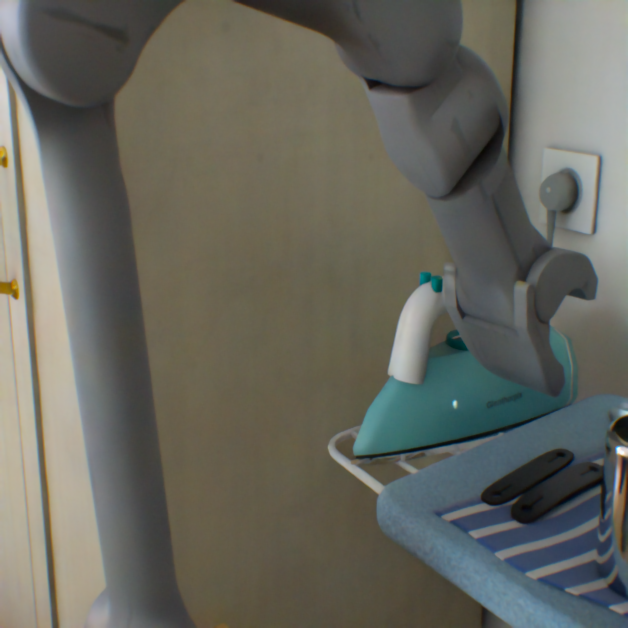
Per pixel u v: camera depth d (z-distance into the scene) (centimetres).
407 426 84.4
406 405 84.2
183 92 80.8
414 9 53.9
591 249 104.4
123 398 50.3
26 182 93.5
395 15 53.5
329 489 102.7
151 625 54.3
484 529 69.7
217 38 81.8
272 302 92.0
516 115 110.6
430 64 55.6
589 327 106.3
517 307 66.8
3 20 44.4
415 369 84.0
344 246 96.7
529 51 107.5
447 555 68.2
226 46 82.6
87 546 94.6
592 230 103.1
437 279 84.0
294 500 99.6
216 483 92.1
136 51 45.3
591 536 69.0
